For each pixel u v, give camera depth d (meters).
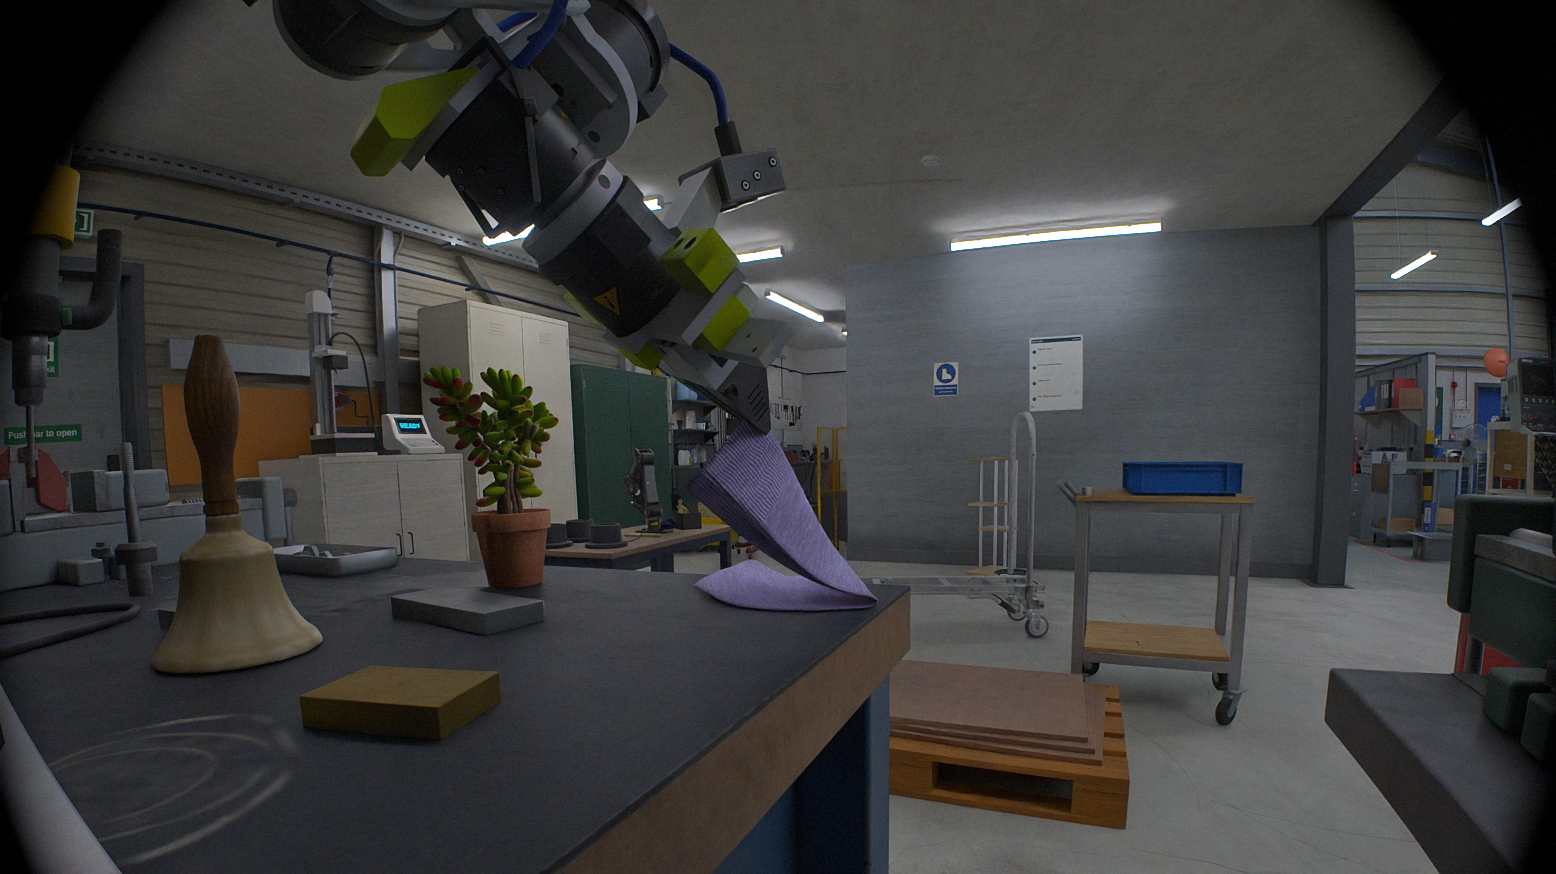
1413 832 0.229
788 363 10.979
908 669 2.602
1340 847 1.613
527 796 0.194
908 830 1.859
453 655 0.338
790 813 0.444
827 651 0.334
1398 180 9.886
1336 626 3.703
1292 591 4.672
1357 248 10.328
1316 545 4.842
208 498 0.322
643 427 6.345
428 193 4.136
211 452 0.320
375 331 4.559
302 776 0.203
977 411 5.962
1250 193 4.253
